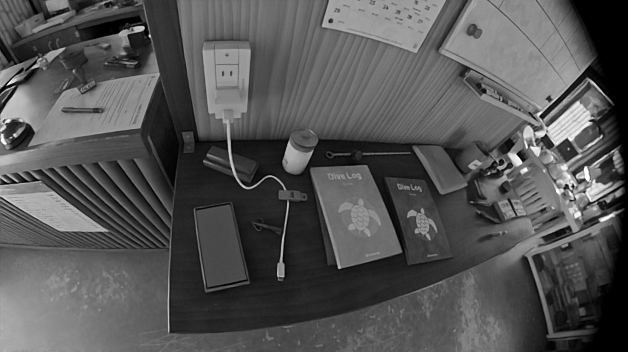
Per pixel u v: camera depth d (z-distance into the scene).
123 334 0.889
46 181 0.441
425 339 0.915
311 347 0.928
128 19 1.628
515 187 1.124
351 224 0.360
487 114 0.398
